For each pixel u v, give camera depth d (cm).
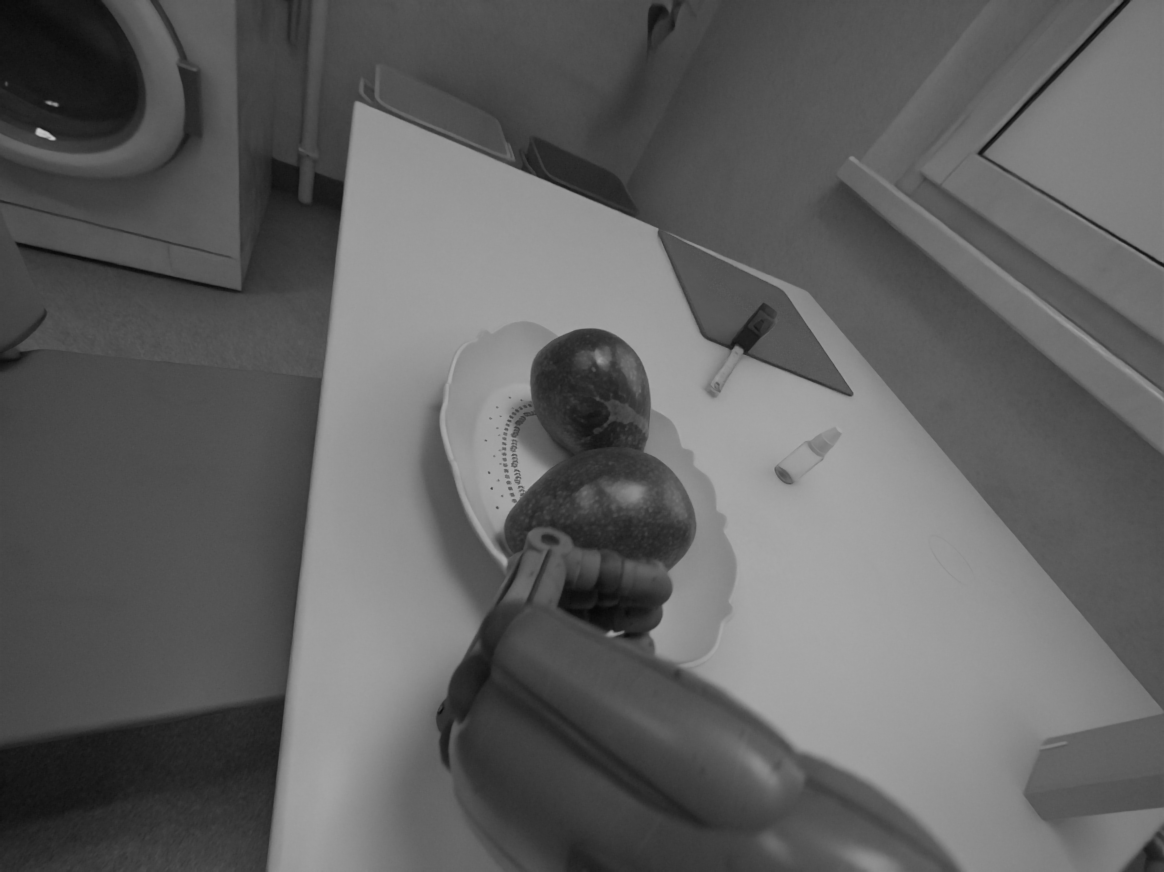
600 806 8.8
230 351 111.9
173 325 109.3
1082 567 67.1
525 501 23.1
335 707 18.4
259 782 69.4
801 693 29.4
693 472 32.4
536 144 157.9
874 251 97.6
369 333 31.7
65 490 42.8
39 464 43.1
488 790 10.2
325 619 20.1
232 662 40.6
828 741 28.1
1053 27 85.0
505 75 149.3
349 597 21.0
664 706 8.8
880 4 102.2
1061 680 44.8
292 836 15.7
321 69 134.4
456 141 125.8
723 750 8.3
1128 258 74.0
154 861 60.6
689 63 158.6
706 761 8.2
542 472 29.9
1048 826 32.0
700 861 7.8
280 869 15.1
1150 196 74.4
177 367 54.9
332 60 136.7
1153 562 61.6
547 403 27.8
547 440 31.9
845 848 7.4
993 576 52.0
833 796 8.0
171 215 105.5
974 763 32.5
